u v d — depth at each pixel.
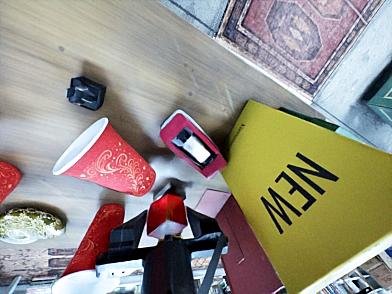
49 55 0.151
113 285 0.206
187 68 0.187
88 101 0.148
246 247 0.261
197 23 0.774
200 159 0.219
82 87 0.151
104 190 0.250
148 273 0.139
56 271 1.532
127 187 0.185
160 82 0.187
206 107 0.219
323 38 0.964
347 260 0.093
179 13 0.737
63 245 0.294
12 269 1.366
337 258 0.097
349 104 1.319
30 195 0.223
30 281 1.515
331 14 0.902
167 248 0.157
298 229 0.121
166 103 0.202
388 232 0.082
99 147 0.146
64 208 0.250
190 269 0.149
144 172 0.200
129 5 0.146
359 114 1.416
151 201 0.290
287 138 0.152
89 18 0.144
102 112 0.189
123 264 0.163
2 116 0.167
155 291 0.120
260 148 0.181
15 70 0.151
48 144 0.193
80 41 0.151
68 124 0.187
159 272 0.134
